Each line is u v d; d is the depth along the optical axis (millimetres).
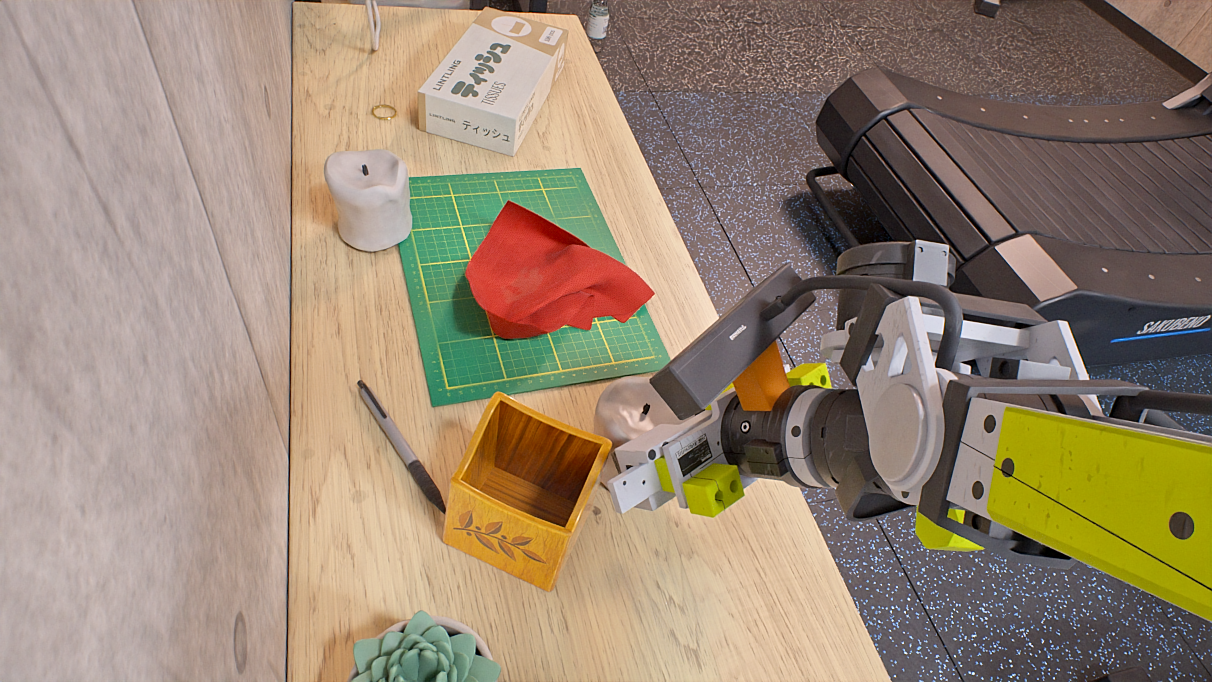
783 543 555
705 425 437
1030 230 1503
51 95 197
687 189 2015
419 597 483
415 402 581
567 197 779
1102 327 1514
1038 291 1397
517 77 831
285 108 753
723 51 2589
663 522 549
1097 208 1772
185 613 264
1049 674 1269
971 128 1845
